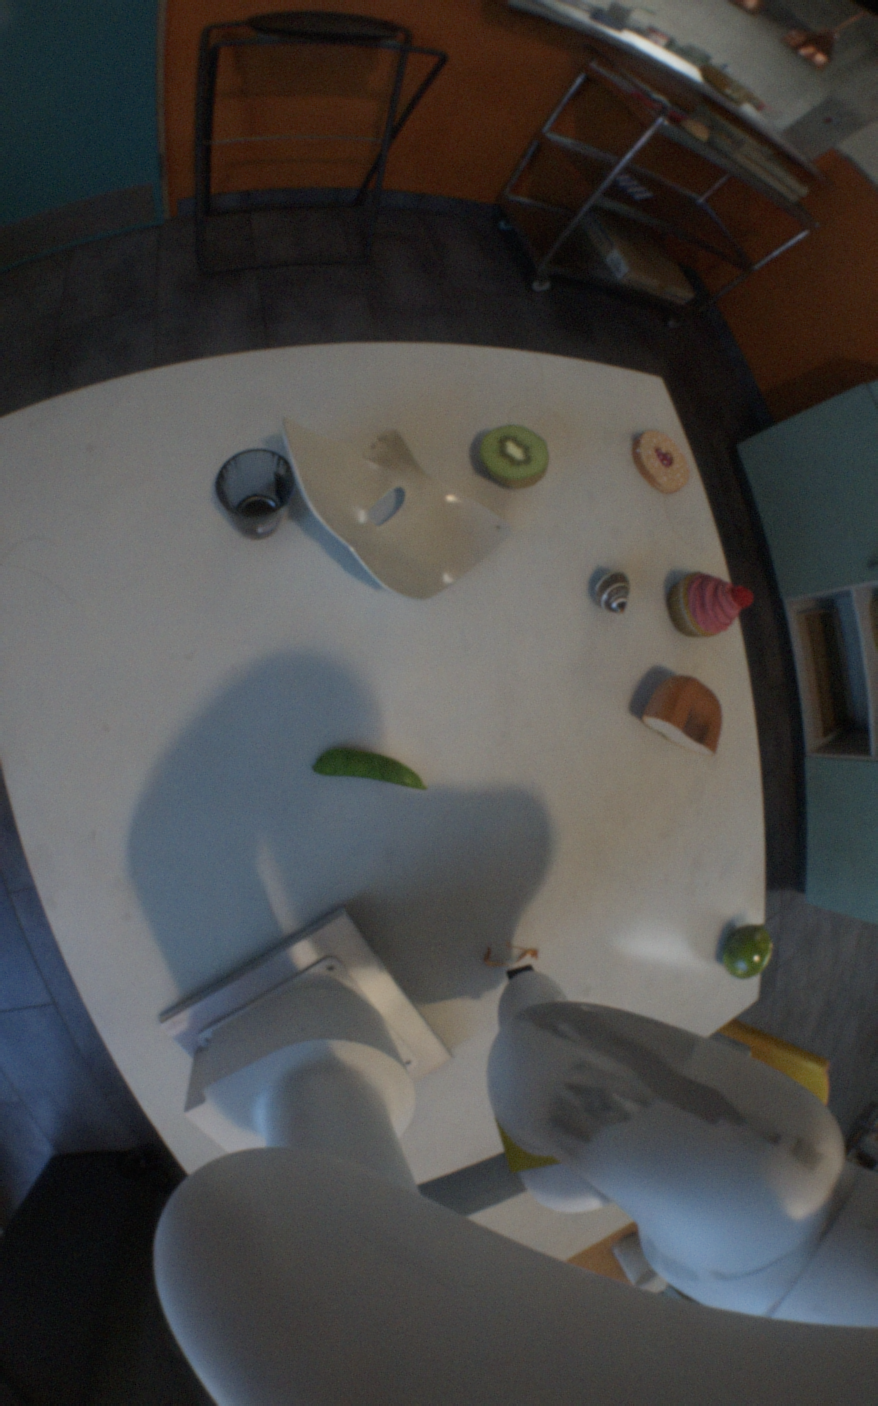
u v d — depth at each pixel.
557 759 0.398
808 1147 0.090
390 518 0.335
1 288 0.672
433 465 0.354
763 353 1.276
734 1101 0.118
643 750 0.424
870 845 1.218
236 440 0.310
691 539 0.433
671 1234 0.098
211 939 0.330
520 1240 0.445
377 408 0.338
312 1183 0.095
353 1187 0.094
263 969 0.330
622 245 0.988
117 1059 0.310
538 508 0.381
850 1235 0.068
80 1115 0.940
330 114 0.540
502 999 0.308
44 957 0.919
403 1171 0.199
